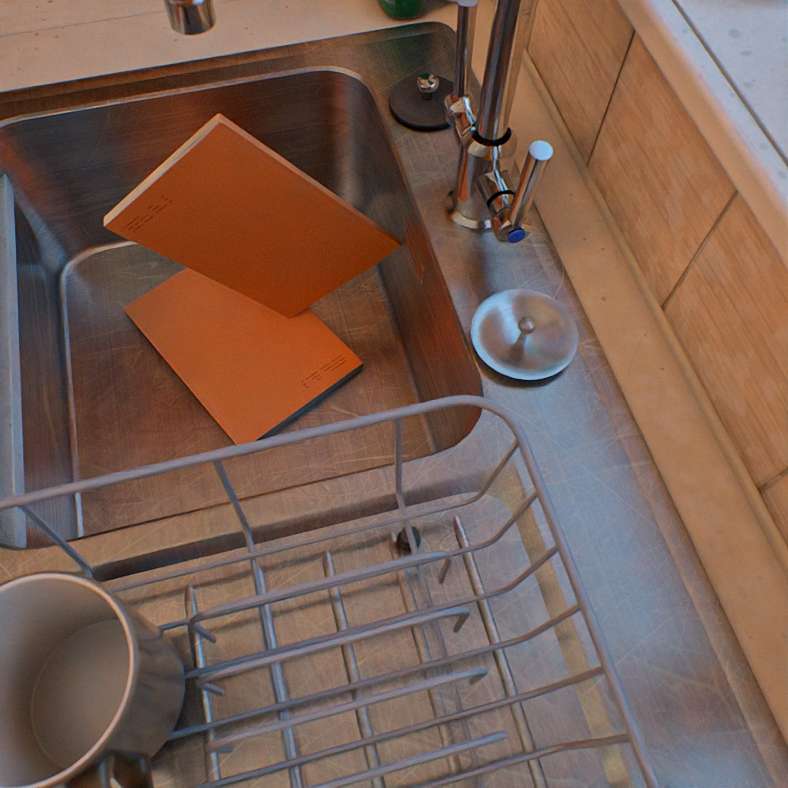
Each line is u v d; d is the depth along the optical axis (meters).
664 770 0.410
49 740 0.393
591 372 0.528
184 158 0.536
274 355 0.719
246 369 0.711
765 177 0.395
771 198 0.392
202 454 0.375
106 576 0.462
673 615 0.449
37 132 0.661
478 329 0.536
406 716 0.428
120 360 0.728
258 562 0.469
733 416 0.492
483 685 0.436
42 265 0.735
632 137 0.537
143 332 0.730
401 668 0.440
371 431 0.694
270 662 0.347
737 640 0.443
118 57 0.685
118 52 0.688
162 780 0.411
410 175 0.615
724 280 0.467
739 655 0.437
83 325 0.747
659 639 0.443
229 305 0.746
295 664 0.440
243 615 0.454
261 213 0.599
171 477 0.671
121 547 0.466
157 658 0.354
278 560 0.470
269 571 0.466
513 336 0.541
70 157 0.691
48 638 0.400
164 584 0.462
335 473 0.674
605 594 0.455
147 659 0.335
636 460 0.495
